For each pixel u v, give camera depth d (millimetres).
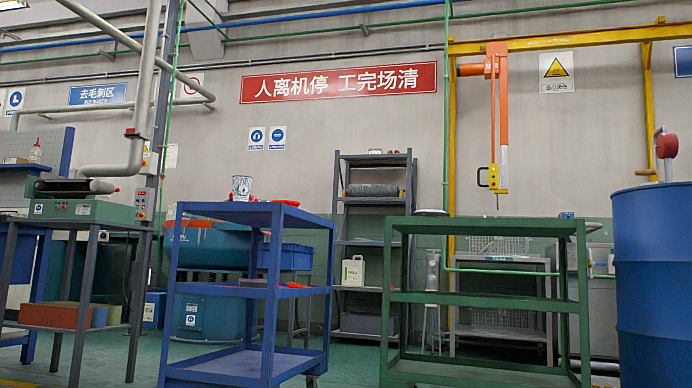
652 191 1859
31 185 2486
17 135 3182
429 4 4678
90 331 2264
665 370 1742
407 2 4731
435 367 2264
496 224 1960
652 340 1791
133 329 2521
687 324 1710
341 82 5024
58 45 6000
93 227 2254
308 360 2102
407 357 2425
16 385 2328
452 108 4572
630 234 1930
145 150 5595
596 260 3408
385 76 4894
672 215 1793
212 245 3793
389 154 4273
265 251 3577
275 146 5117
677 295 1744
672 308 1750
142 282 2566
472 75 4228
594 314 3341
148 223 4198
